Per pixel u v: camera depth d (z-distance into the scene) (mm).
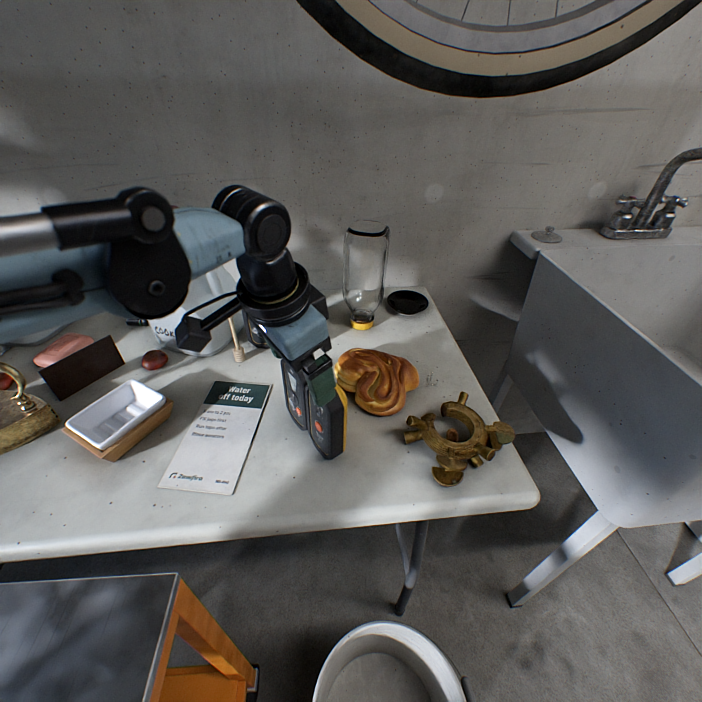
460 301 1022
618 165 821
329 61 643
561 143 776
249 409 609
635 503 612
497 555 1135
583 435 711
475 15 625
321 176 767
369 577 1081
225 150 716
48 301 180
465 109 715
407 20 367
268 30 608
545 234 849
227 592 1044
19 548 439
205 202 775
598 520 710
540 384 837
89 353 628
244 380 665
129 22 584
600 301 636
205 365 694
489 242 911
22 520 462
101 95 640
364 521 484
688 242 849
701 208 914
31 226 141
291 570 1091
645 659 946
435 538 1171
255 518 470
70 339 703
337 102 684
